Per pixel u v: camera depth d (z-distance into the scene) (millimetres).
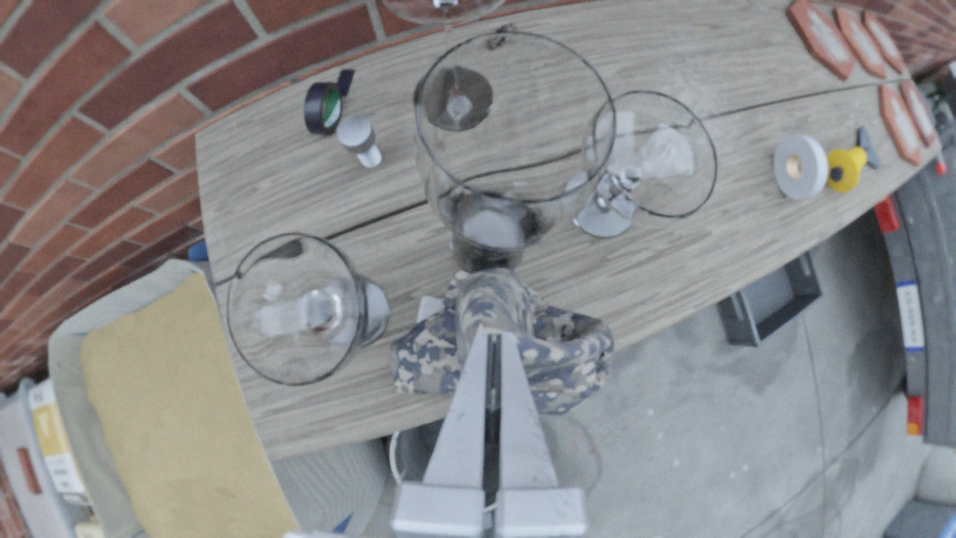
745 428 1101
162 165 408
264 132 373
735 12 413
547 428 1106
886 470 1038
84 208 371
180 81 301
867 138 385
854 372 1124
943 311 560
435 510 67
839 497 1035
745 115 385
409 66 385
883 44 418
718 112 386
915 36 575
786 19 419
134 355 652
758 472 1074
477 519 66
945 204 504
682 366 1134
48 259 401
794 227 366
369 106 377
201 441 622
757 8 418
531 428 90
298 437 330
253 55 323
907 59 827
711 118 400
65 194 318
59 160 264
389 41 397
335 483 681
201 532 654
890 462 1043
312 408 335
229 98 364
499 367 113
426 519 66
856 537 983
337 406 335
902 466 1031
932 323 615
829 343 1143
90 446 564
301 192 364
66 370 574
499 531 64
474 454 84
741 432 1099
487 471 976
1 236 262
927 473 916
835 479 1052
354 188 364
